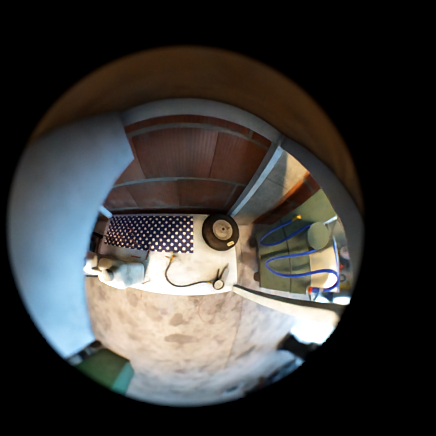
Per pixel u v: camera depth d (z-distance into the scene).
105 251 0.492
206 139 0.209
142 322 0.426
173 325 0.443
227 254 0.510
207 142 0.220
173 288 0.427
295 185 0.240
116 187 0.403
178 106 0.080
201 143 0.227
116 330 0.293
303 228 0.169
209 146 0.235
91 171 0.077
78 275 0.054
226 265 0.481
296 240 0.229
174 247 0.528
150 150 0.246
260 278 0.485
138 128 0.150
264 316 0.369
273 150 0.127
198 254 0.514
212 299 0.561
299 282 0.134
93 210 0.103
